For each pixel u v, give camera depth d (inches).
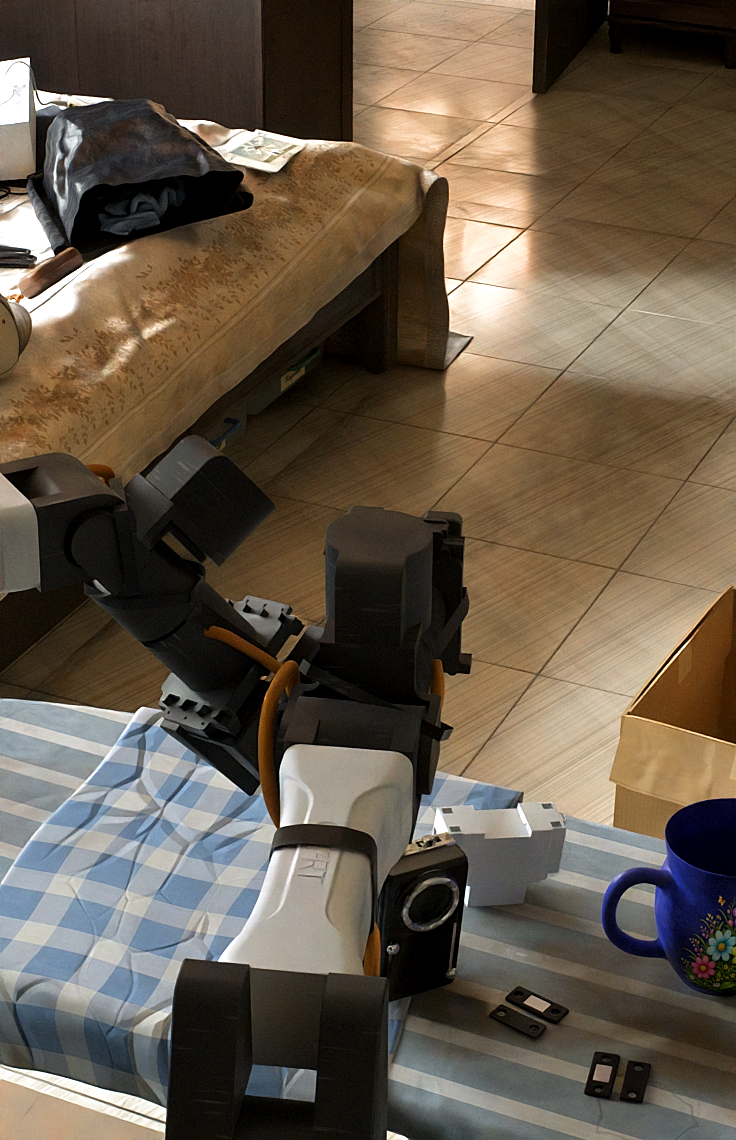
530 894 65.78
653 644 147.88
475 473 170.56
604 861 67.24
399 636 45.06
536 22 255.39
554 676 144.25
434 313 186.55
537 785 133.12
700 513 164.73
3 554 50.47
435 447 174.59
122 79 204.91
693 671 126.74
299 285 162.14
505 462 172.30
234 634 54.22
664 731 117.29
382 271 181.88
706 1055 59.40
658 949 61.53
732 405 181.92
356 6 296.68
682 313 199.63
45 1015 61.37
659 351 191.83
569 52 269.77
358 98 258.43
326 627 45.89
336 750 43.28
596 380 186.28
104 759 72.04
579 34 274.19
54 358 141.38
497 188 229.89
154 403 146.15
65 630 149.25
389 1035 60.11
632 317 198.68
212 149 165.23
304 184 170.64
